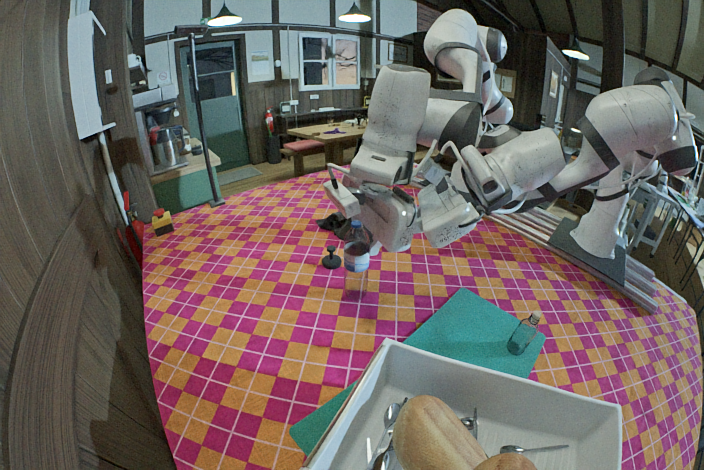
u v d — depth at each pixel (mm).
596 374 328
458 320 491
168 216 789
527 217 815
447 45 410
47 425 111
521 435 276
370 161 356
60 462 94
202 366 405
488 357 411
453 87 4760
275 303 546
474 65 399
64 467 94
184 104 3159
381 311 526
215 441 294
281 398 368
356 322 503
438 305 533
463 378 305
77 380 237
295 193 1036
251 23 3080
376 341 464
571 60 4189
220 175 3958
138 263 976
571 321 452
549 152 314
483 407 306
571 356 379
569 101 4516
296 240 750
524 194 417
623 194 476
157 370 383
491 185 337
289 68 3841
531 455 244
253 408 349
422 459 221
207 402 348
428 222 370
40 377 143
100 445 199
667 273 1609
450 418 261
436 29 425
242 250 711
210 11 2618
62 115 374
